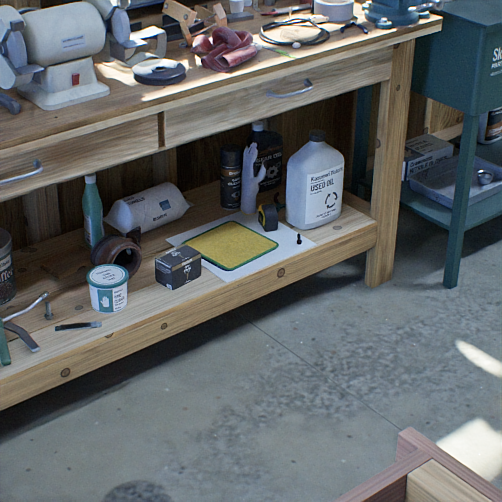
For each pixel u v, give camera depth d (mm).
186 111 2467
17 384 2492
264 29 2720
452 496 996
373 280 3260
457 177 3095
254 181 3084
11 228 3086
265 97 2615
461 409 2764
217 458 2588
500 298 3235
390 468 1029
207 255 2943
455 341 3033
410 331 3075
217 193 3293
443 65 2980
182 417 2723
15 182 2239
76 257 2906
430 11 2954
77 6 2255
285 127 3424
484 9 2920
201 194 3286
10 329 2589
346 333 3061
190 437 2655
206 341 3019
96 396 2794
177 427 2688
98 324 2653
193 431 2676
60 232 3096
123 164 3260
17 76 2160
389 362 2942
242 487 2500
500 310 3177
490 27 2809
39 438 2644
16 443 2626
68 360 2567
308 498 2471
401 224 3639
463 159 3053
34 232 3067
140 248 2857
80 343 2585
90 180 2890
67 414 2727
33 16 2195
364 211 3225
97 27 2258
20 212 3083
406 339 3039
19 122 2193
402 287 3284
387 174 3082
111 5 2265
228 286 2837
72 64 2265
